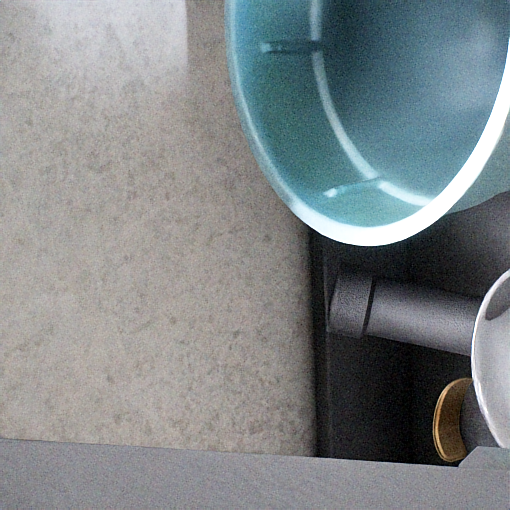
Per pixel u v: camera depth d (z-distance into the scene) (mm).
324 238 595
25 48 507
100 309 539
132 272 547
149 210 550
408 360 636
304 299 610
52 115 517
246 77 473
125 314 547
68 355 531
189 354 570
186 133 559
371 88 497
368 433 623
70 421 534
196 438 576
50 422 528
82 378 536
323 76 488
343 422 612
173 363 565
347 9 492
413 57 512
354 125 485
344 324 457
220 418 584
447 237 604
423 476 54
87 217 531
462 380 586
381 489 52
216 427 583
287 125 474
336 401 608
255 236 588
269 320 597
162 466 52
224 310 580
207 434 580
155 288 555
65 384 531
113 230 539
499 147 372
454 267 602
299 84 484
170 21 548
